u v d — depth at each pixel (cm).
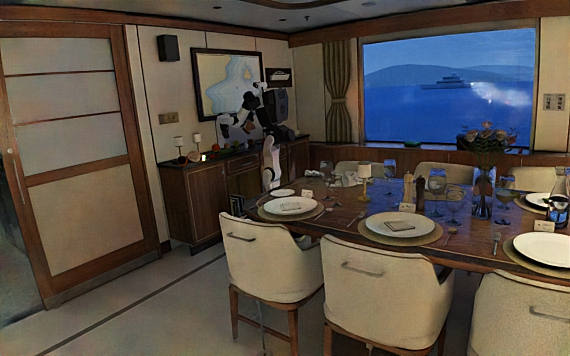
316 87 443.7
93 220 258.1
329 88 427.1
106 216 266.5
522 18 286.2
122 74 264.6
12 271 296.1
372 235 148.6
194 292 251.4
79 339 202.5
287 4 278.5
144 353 189.9
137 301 243.4
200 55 328.7
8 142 204.6
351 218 170.6
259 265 161.3
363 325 134.0
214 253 313.0
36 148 220.6
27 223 218.5
